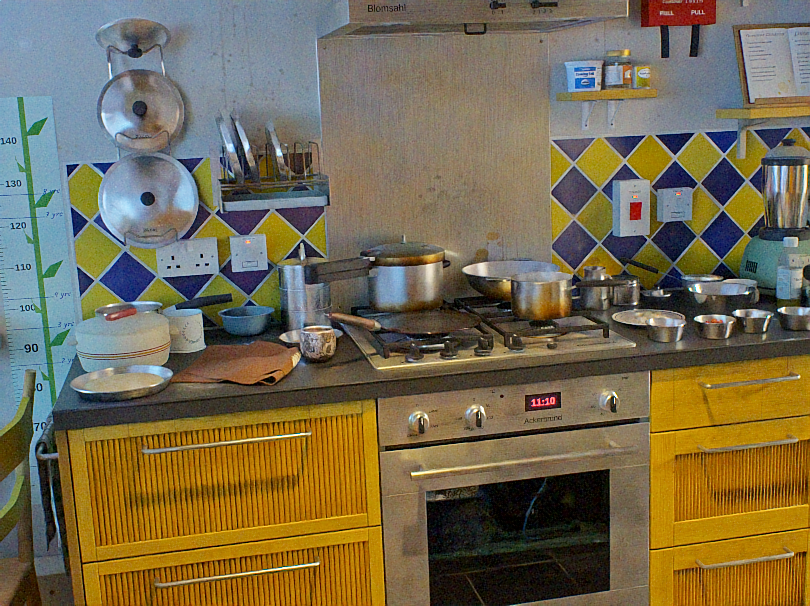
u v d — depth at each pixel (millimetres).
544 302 2257
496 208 2655
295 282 2423
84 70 2385
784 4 2737
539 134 2643
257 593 2072
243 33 2448
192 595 2043
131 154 2427
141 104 2356
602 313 2549
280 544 2061
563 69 2637
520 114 2622
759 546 2312
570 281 2286
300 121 2515
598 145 2687
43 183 2410
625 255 2761
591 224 2723
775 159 2590
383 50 2517
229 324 2439
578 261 2734
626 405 2173
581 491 2189
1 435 1992
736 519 2286
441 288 2449
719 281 2634
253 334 2450
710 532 2277
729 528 2286
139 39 2293
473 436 2123
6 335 2456
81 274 2460
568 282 2276
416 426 2050
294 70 2489
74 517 1959
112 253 2467
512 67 2595
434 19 2053
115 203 2413
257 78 2474
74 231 2439
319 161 2339
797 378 2208
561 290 2263
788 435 2269
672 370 2182
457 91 2576
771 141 2794
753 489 2286
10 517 2093
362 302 2622
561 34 2618
